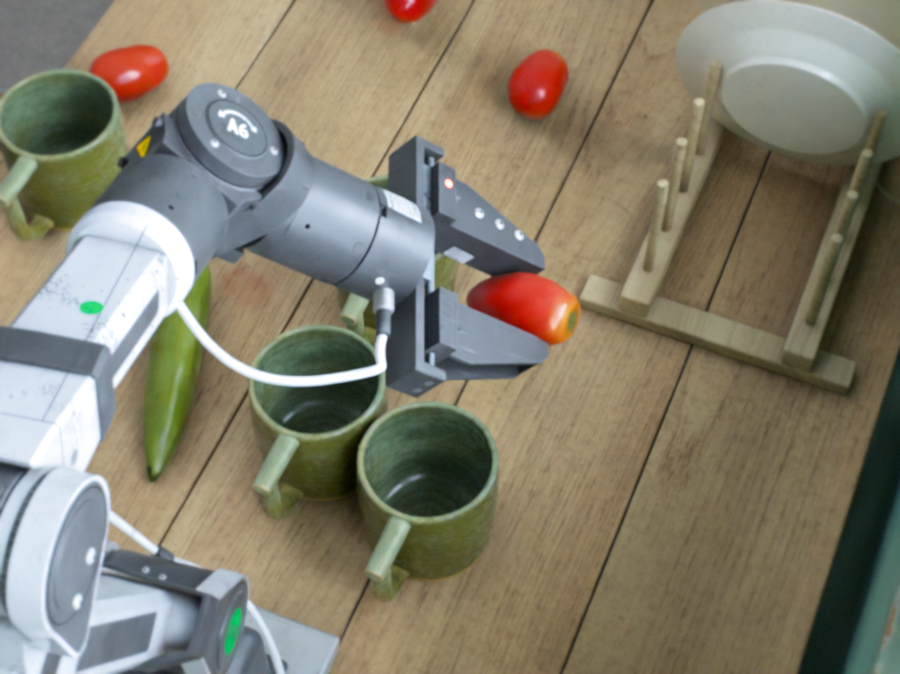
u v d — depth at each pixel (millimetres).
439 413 1063
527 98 1277
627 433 1145
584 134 1303
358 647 1052
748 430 1148
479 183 1272
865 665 952
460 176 1276
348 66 1341
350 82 1331
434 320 869
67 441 644
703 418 1153
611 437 1143
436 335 863
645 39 1363
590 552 1092
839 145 1196
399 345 867
